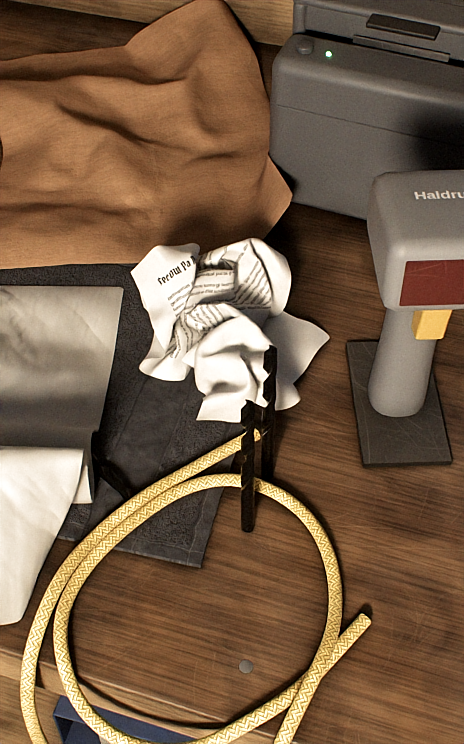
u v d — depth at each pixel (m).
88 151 0.817
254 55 0.911
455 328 0.704
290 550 0.585
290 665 0.538
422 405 0.647
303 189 0.771
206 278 0.668
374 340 0.696
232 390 0.631
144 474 0.617
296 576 0.574
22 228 0.757
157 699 0.527
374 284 0.734
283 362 0.674
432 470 0.623
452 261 0.479
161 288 0.657
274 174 0.754
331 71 0.693
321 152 0.739
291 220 0.782
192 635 0.550
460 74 0.686
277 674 0.535
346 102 0.701
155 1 0.956
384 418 0.645
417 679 0.533
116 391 0.661
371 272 0.742
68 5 0.990
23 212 0.774
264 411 0.570
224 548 0.587
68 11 0.995
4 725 0.924
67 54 0.937
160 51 0.921
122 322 0.704
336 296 0.725
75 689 0.527
